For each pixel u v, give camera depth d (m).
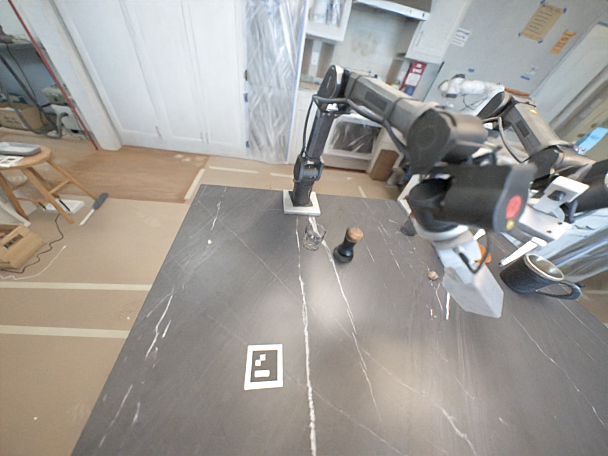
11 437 0.758
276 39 1.764
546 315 0.577
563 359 0.488
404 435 0.341
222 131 2.349
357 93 0.355
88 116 2.012
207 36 1.758
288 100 2.132
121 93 2.013
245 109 2.205
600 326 0.581
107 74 1.897
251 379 0.360
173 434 0.298
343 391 0.370
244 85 2.045
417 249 0.689
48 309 1.073
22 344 0.953
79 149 2.173
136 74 1.917
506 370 0.447
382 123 0.302
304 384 0.368
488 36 2.379
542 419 0.391
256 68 1.932
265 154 2.525
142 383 0.333
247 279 0.501
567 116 3.156
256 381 0.359
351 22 2.205
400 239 0.712
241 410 0.329
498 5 2.194
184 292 0.452
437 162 0.232
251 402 0.338
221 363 0.370
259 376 0.365
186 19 1.673
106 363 0.956
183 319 0.412
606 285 2.007
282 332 0.426
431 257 0.672
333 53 2.388
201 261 0.515
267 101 2.104
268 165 2.615
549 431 0.379
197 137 2.381
